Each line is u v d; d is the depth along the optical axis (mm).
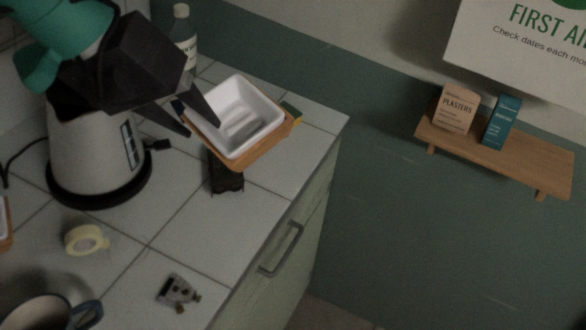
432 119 1077
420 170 1274
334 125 1216
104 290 813
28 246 837
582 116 1050
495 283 1394
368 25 1107
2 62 931
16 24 921
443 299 1503
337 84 1221
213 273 880
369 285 1588
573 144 1091
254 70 1285
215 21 1244
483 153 1033
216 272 883
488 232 1305
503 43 878
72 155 852
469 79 1093
